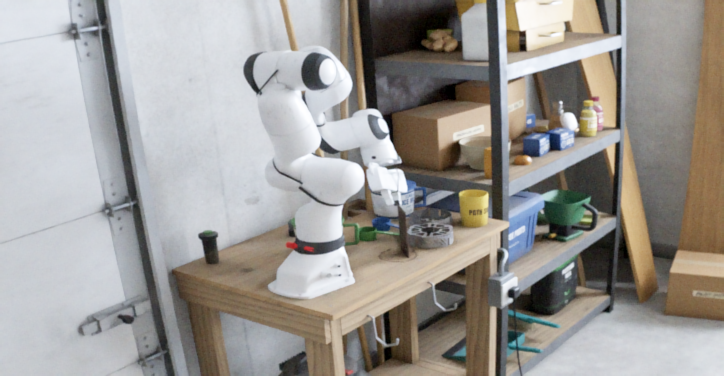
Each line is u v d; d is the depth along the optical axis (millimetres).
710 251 3673
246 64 1984
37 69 1882
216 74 2361
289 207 2703
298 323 2102
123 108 2048
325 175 2052
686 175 3876
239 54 2408
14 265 1944
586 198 3167
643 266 3632
